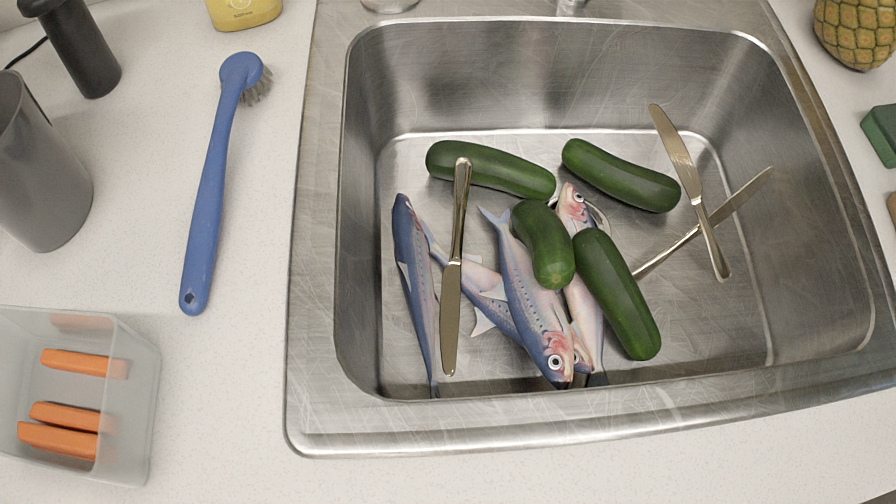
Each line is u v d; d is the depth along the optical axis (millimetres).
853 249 455
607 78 633
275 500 356
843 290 470
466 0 563
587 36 577
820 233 504
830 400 389
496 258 628
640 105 674
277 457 369
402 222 588
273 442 374
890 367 401
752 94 607
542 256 515
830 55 569
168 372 391
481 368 575
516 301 535
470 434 378
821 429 382
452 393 563
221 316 412
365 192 585
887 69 572
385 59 586
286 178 465
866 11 469
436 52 588
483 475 369
